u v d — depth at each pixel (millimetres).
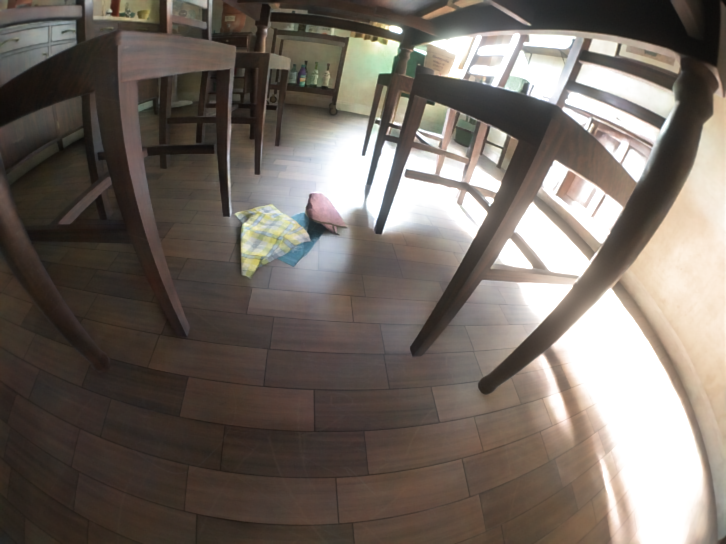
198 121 755
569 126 177
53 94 105
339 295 548
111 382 291
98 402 258
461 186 648
